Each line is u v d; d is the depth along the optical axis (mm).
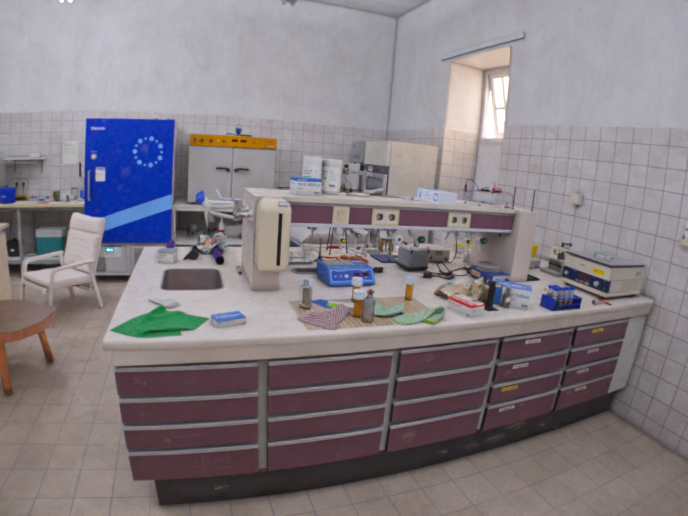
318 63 5632
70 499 1538
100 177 4210
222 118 5375
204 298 1842
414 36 5395
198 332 1488
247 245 2155
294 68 5539
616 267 2296
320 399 1692
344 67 5769
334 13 5519
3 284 3023
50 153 4671
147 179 4406
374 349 1708
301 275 2347
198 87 5171
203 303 1780
